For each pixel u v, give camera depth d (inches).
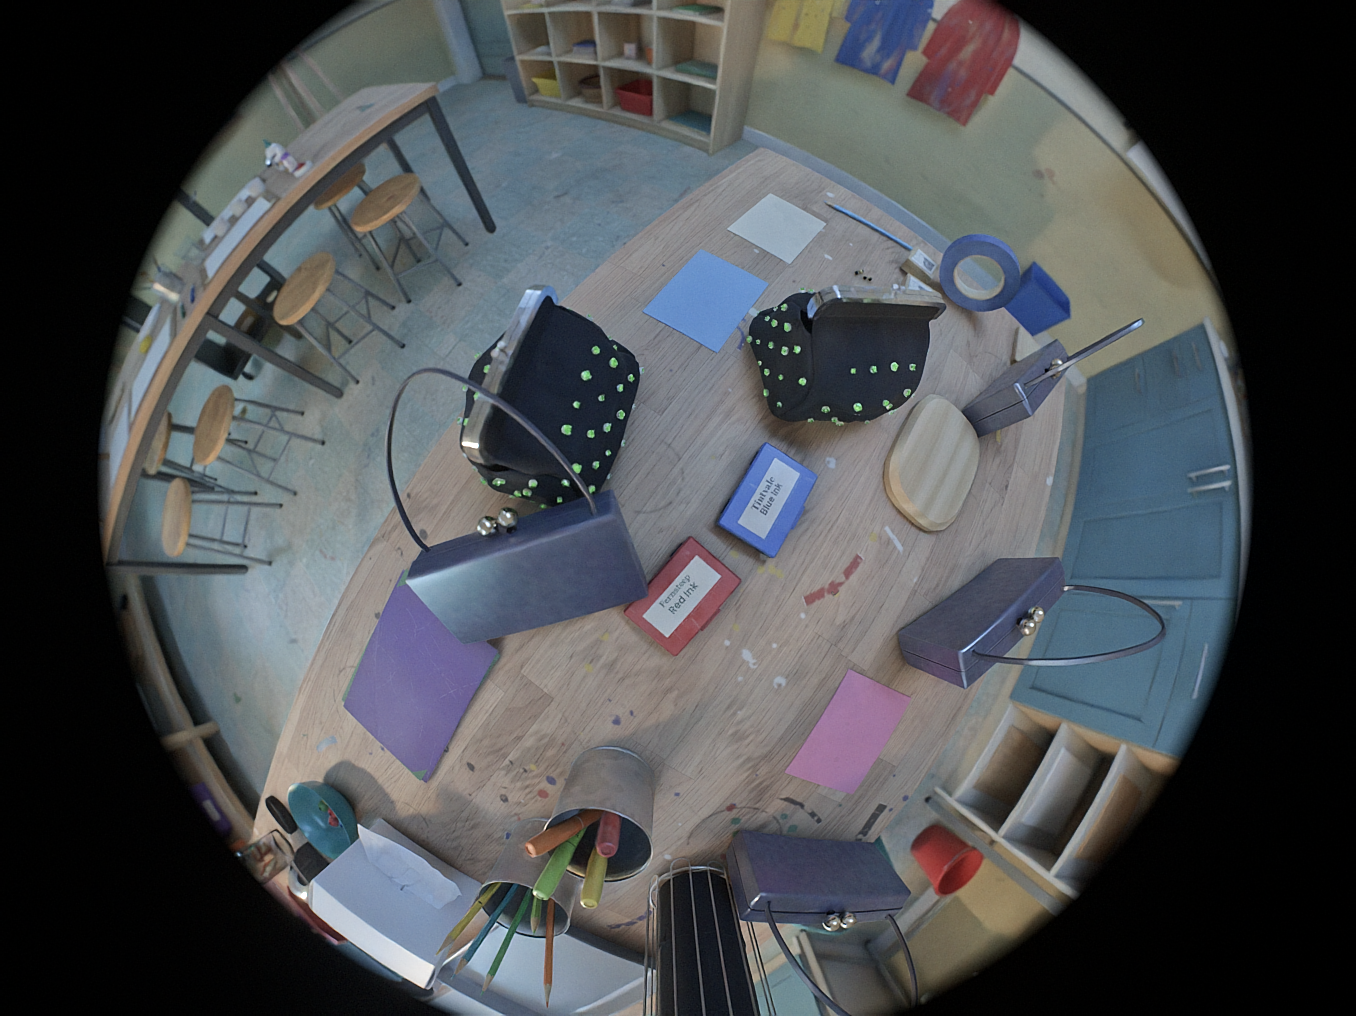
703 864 10.68
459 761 11.25
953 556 13.80
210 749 27.23
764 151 18.92
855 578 13.50
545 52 46.70
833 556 13.65
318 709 10.99
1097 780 20.74
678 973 5.20
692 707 12.32
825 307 9.81
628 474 14.01
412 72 55.21
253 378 44.76
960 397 15.47
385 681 11.55
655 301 15.59
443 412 44.41
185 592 34.37
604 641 12.73
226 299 19.40
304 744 10.38
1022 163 29.25
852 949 26.98
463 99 65.92
